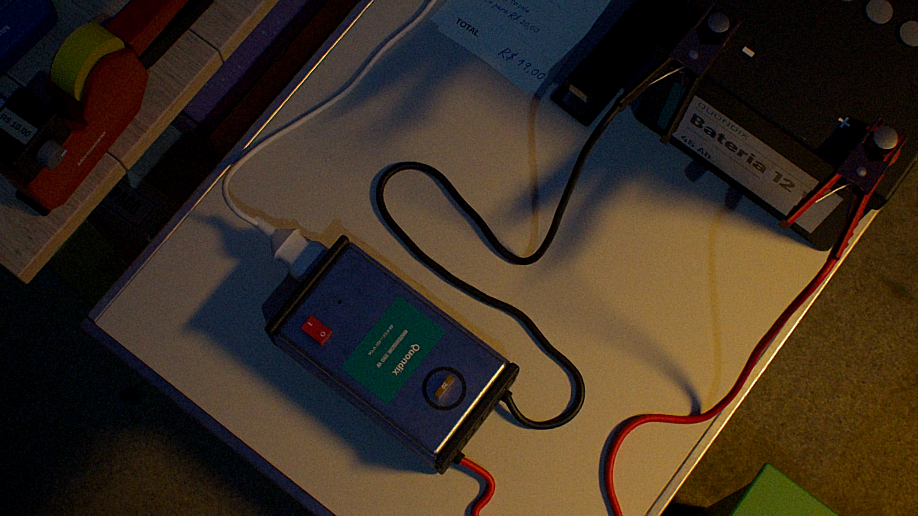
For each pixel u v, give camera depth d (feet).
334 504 3.360
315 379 3.441
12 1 3.506
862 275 5.987
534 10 3.713
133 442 5.742
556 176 3.595
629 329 3.489
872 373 5.872
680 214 3.572
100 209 4.978
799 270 3.537
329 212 3.558
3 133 3.109
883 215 6.061
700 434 3.420
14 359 5.827
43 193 3.300
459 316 3.490
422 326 3.297
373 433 3.408
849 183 3.028
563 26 3.703
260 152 3.599
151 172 5.026
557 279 3.520
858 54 3.153
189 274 3.508
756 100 3.118
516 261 3.509
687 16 3.171
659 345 3.479
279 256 3.411
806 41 3.159
